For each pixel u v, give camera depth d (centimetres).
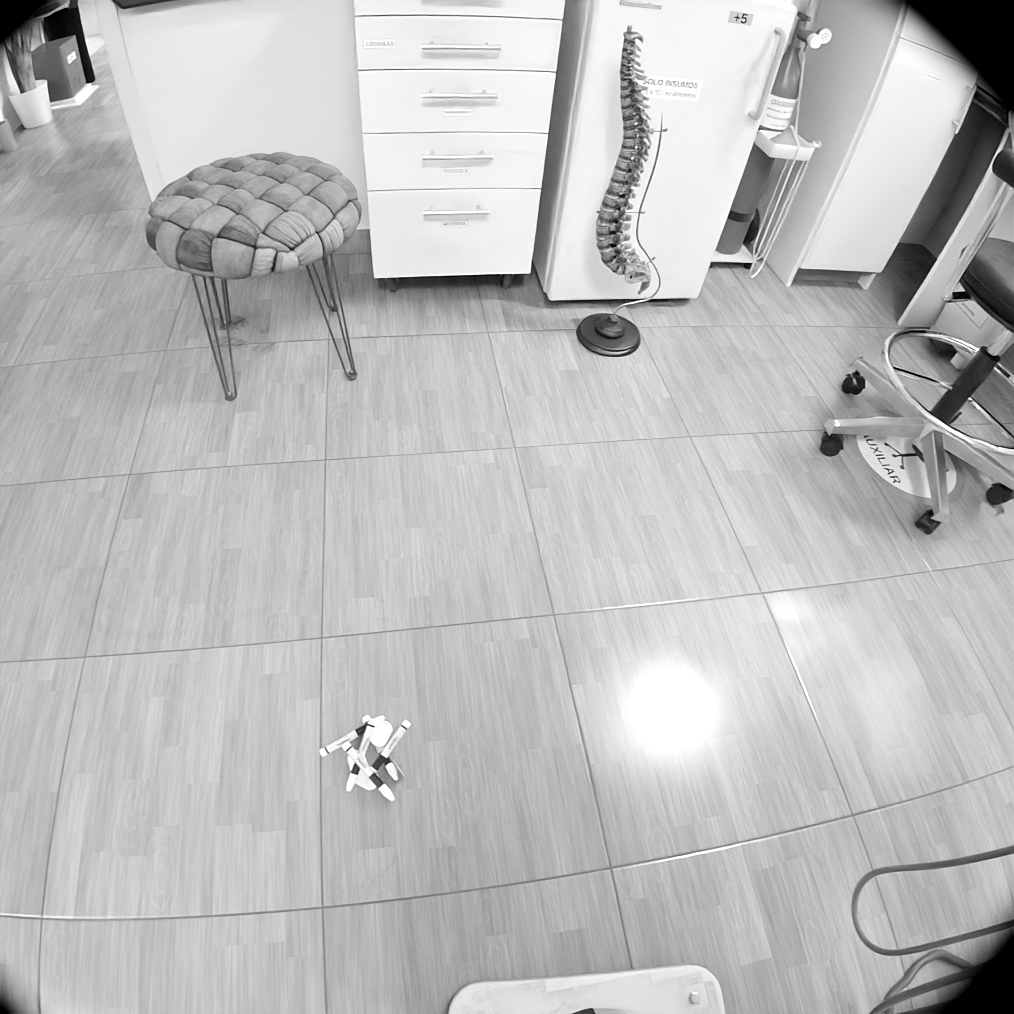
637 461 139.7
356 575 117.5
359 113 167.5
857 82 143.4
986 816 93.5
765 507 133.4
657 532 127.6
